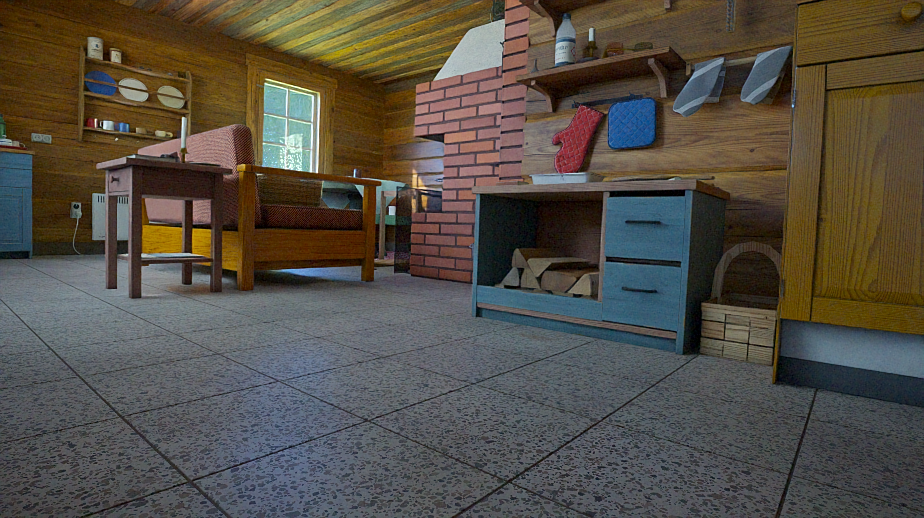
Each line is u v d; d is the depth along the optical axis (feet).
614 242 5.067
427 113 10.794
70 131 13.319
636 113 6.242
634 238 4.930
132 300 6.542
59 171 13.237
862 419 3.061
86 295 6.785
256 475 2.157
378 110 21.737
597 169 6.712
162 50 14.965
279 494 2.013
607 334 5.201
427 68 19.317
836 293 3.459
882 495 2.123
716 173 5.765
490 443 2.589
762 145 5.425
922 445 2.665
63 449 2.289
